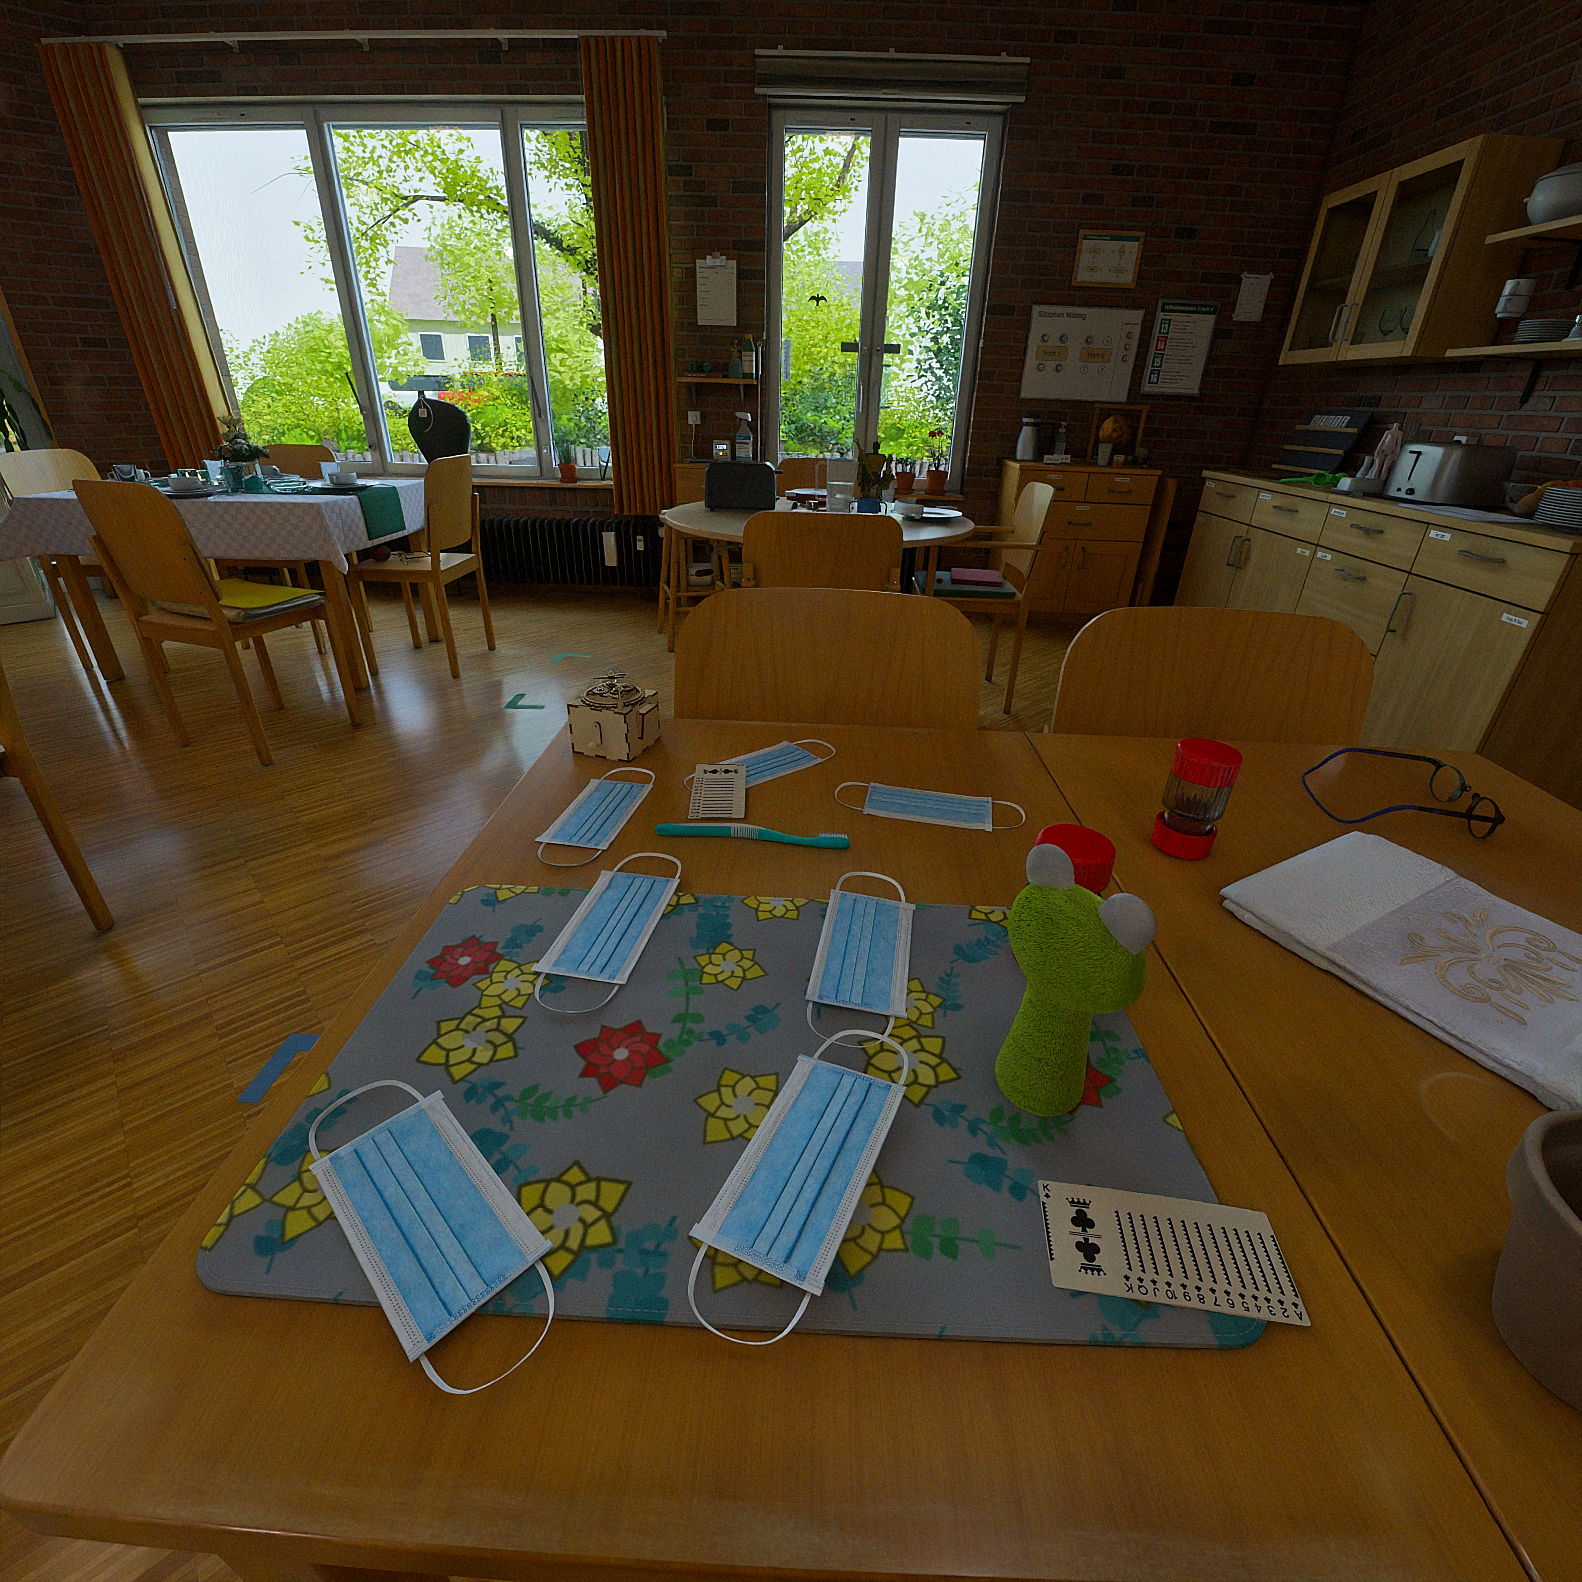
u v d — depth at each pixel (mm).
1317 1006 527
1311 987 545
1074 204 3653
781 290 3948
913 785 818
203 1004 1474
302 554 2767
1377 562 2572
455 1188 382
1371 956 551
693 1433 298
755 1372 318
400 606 4241
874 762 868
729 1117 428
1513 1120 442
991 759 884
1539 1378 314
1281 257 3717
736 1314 334
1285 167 3544
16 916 1693
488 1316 334
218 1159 1176
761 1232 364
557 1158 401
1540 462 2423
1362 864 660
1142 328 3893
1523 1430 301
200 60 3472
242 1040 1396
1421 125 2937
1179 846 692
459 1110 426
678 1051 470
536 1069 454
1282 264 3731
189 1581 744
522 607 4285
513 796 770
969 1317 336
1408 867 659
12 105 3349
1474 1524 274
